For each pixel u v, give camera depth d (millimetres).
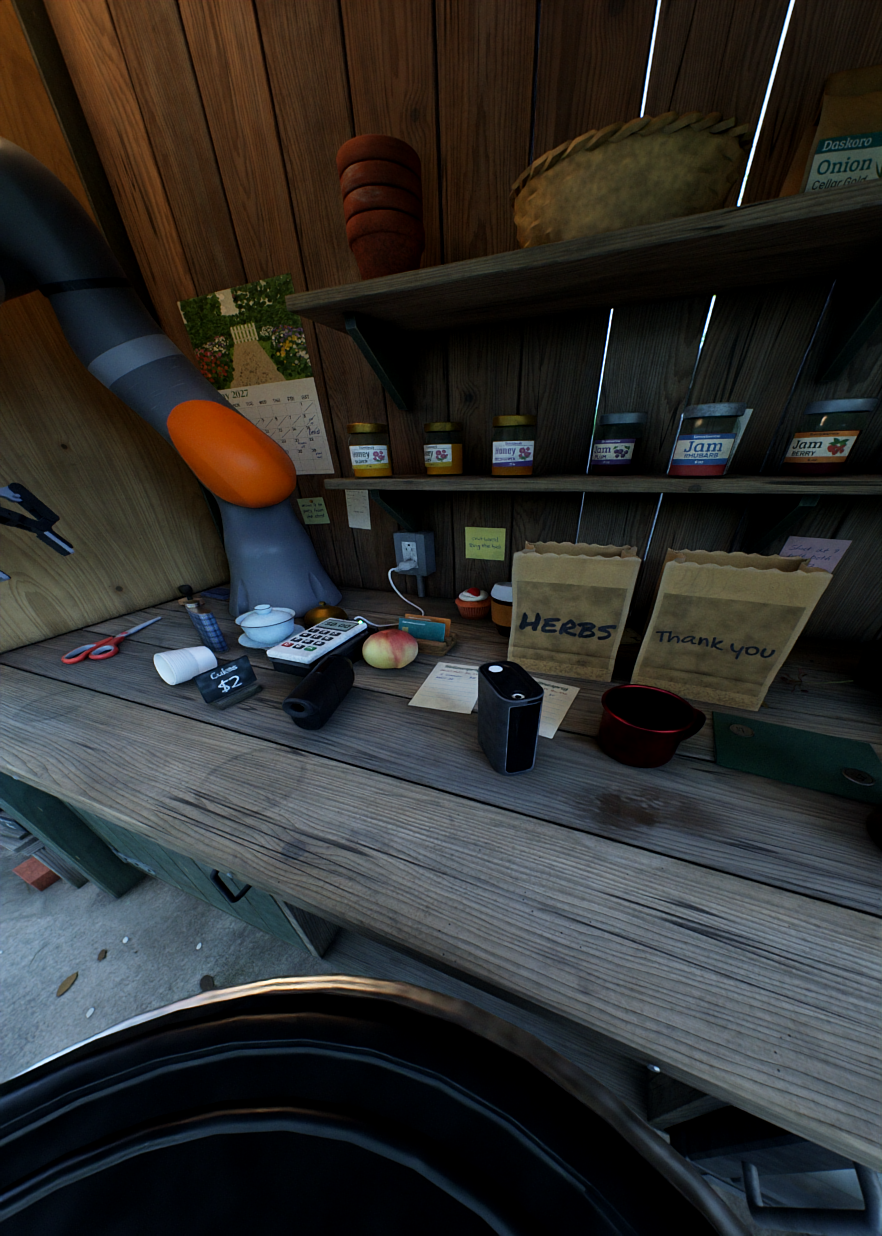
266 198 636
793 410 554
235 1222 132
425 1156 143
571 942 271
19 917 960
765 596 437
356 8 494
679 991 246
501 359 643
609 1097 173
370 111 540
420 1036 167
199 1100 158
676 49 430
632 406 616
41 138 627
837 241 391
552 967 258
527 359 631
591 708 521
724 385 565
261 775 421
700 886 305
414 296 503
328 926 785
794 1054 219
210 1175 141
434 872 319
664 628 504
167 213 699
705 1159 479
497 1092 152
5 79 585
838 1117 198
